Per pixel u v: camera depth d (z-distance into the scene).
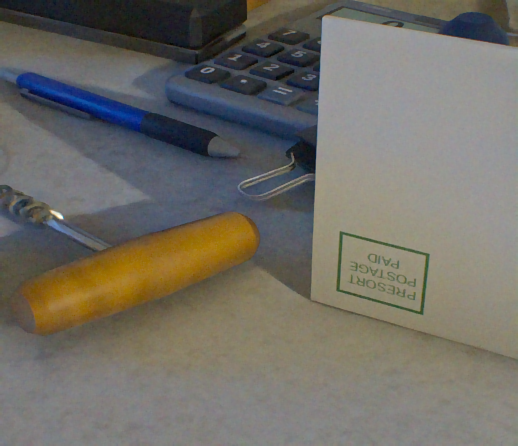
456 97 0.322
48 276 0.353
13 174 0.463
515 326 0.351
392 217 0.352
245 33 0.597
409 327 0.370
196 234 0.380
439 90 0.324
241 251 0.388
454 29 0.425
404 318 0.369
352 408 0.336
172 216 0.434
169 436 0.325
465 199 0.337
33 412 0.334
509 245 0.338
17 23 0.609
